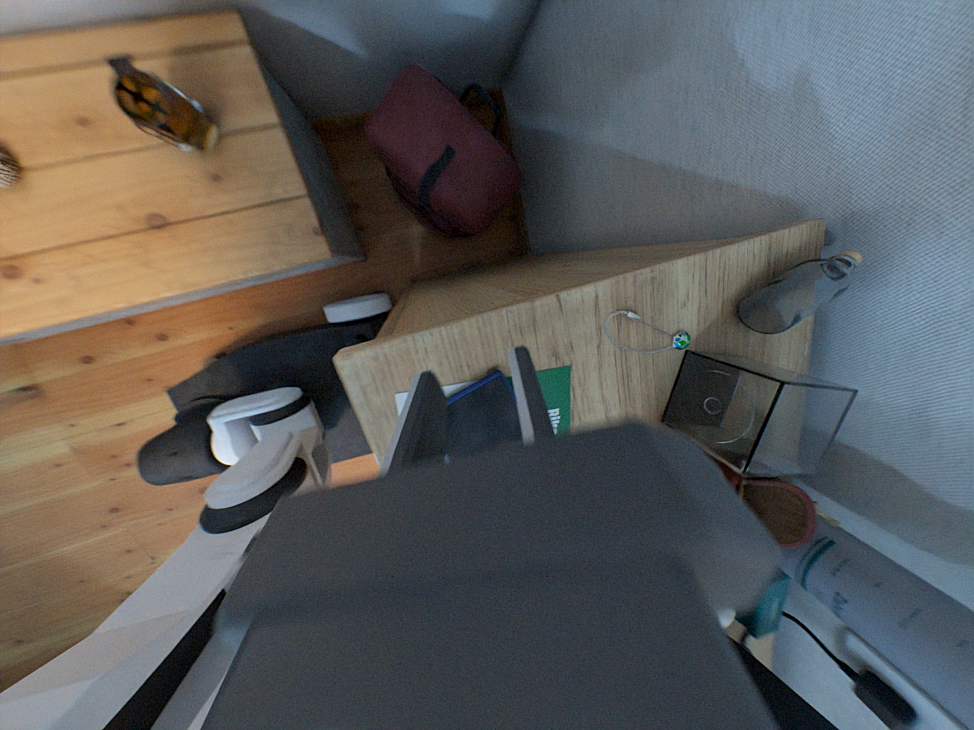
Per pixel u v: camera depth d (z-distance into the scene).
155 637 0.268
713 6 0.310
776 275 0.263
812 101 0.260
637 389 0.264
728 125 0.328
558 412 0.251
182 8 0.431
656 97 0.402
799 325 0.285
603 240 0.605
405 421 0.101
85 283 0.477
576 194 0.651
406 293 0.719
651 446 0.055
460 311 0.311
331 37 0.547
